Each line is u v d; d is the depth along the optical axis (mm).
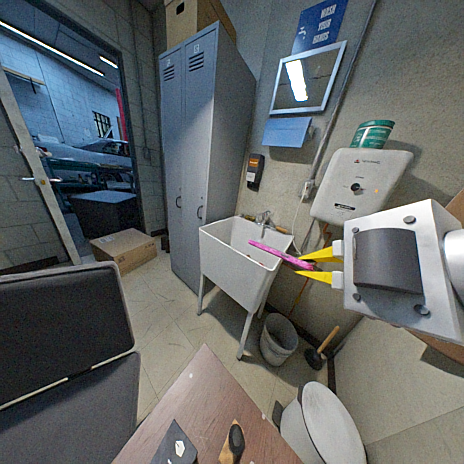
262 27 855
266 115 964
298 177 935
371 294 112
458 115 536
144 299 1289
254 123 1029
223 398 330
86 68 4612
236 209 1338
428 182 616
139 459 246
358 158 578
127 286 1379
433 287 85
